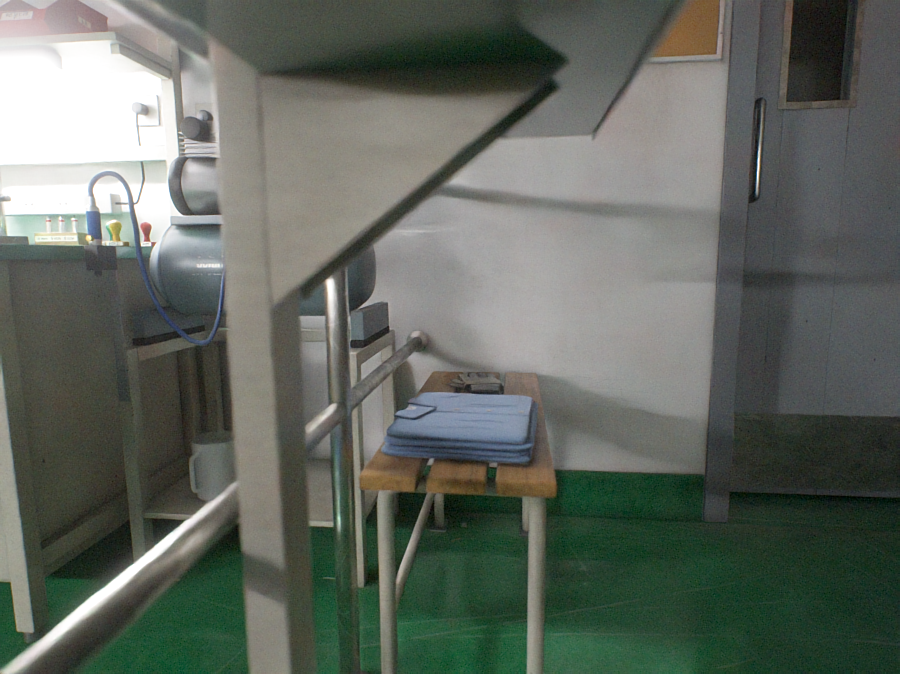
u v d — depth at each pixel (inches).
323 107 16.72
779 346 67.98
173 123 62.40
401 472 34.07
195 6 12.21
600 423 64.13
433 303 64.37
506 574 53.71
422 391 54.27
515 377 60.11
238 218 17.66
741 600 49.40
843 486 69.35
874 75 62.74
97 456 52.53
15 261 43.76
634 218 60.57
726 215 59.04
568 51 15.11
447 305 64.22
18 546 43.38
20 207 65.17
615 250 61.27
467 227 62.72
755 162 63.38
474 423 38.13
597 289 62.07
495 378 57.02
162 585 17.13
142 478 53.25
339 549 37.19
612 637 44.77
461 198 62.35
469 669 41.45
